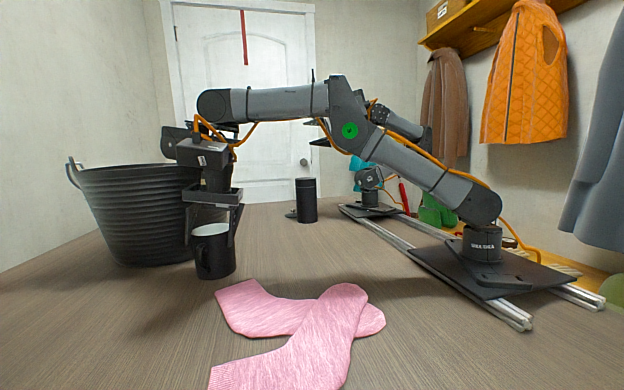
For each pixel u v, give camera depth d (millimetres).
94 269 547
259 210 1057
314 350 290
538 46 1026
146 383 265
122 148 1253
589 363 268
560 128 1002
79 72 991
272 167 1965
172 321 364
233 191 516
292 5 1787
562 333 312
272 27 1799
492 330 322
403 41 2029
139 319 371
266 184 1982
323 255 574
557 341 300
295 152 1985
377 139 407
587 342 297
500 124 1211
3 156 677
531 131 1073
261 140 1914
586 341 298
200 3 1661
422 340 310
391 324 340
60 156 867
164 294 436
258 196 1980
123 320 370
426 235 679
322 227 786
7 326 367
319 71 1921
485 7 1237
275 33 1810
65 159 888
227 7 1715
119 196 477
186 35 1691
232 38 1759
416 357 285
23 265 584
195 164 364
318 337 307
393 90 2079
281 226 814
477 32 1463
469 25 1416
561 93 987
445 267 441
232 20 1736
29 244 732
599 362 269
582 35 1020
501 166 1412
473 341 305
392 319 350
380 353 292
